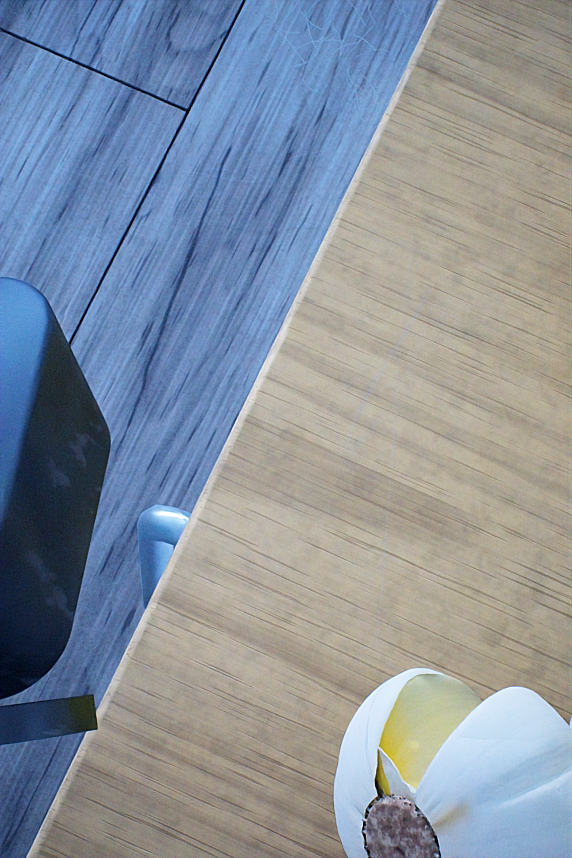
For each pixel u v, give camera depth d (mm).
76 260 1359
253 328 1351
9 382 275
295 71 1401
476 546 486
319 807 468
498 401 495
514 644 480
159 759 470
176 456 1326
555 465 492
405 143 513
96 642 1292
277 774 470
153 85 1395
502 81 518
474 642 480
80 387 288
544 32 522
